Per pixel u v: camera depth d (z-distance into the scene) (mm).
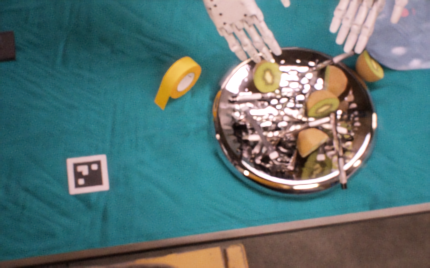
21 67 1960
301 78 1939
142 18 2012
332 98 1849
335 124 1846
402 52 1981
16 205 1833
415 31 2003
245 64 1932
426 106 1933
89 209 1831
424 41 1993
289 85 1935
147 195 1845
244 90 1920
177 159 1877
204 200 1842
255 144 1864
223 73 1959
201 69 1962
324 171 1840
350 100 1911
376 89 1948
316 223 1850
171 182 1857
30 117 1912
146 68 1962
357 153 1852
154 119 1913
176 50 1981
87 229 1814
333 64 1936
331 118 1853
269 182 1827
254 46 1987
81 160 1874
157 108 1924
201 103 1930
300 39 1995
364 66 1918
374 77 1921
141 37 1993
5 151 1880
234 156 1847
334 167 1843
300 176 1835
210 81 1951
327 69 1903
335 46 1989
